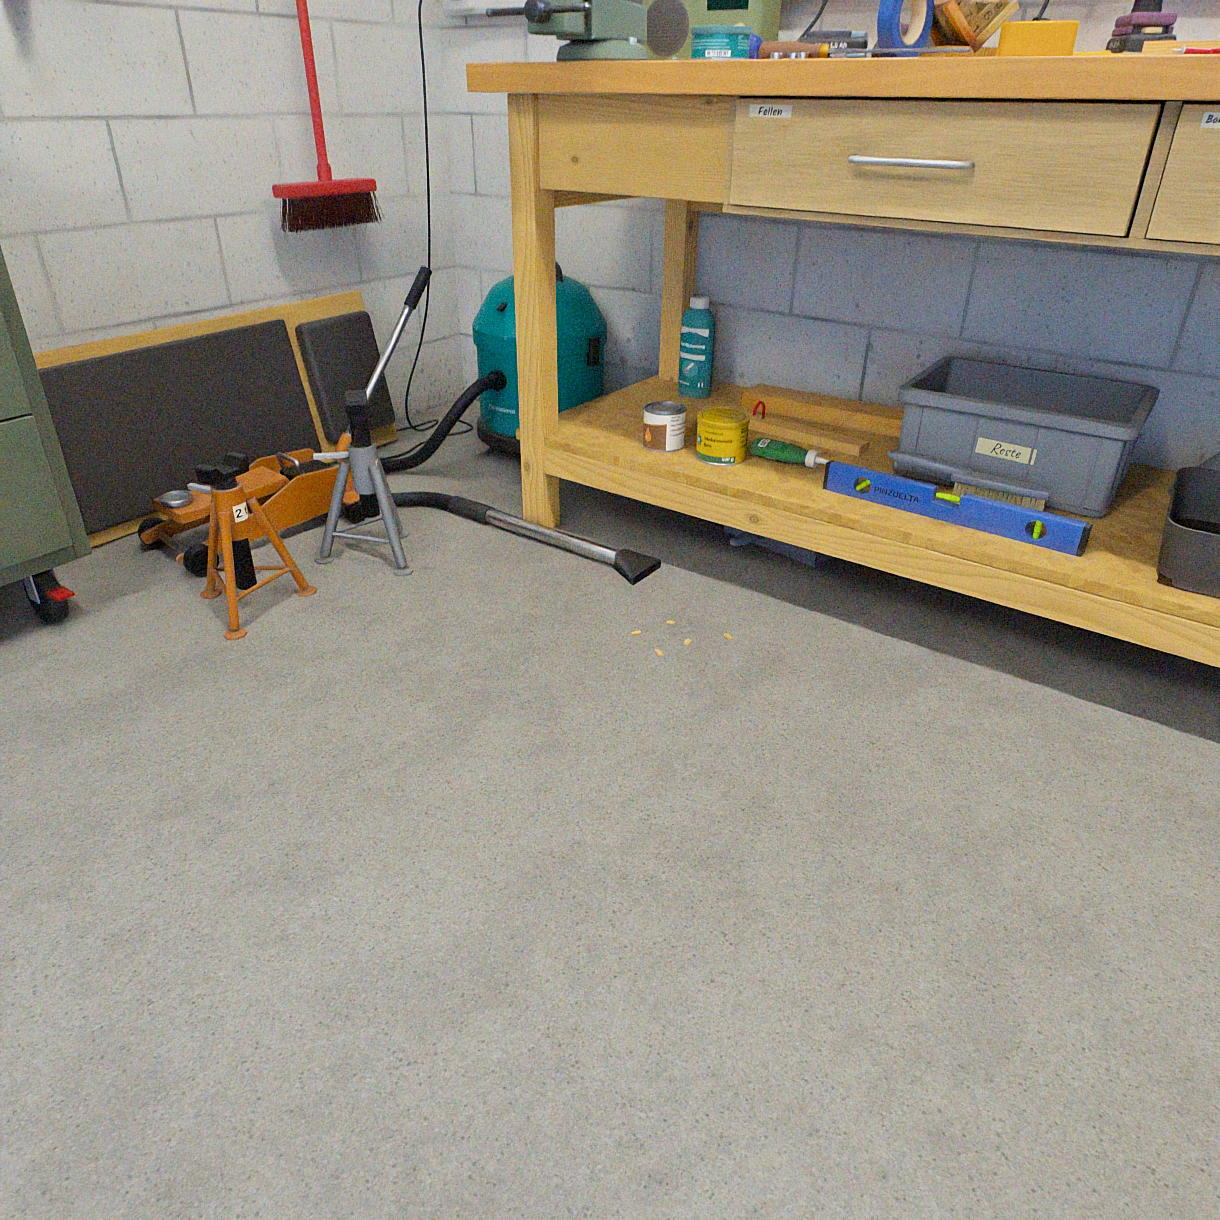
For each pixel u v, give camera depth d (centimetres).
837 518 159.2
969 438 164.2
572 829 121.6
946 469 160.3
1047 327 184.5
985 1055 93.5
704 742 138.2
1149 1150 85.2
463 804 125.7
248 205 214.6
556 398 192.3
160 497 183.9
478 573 185.9
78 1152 84.1
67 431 185.5
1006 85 113.6
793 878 114.4
